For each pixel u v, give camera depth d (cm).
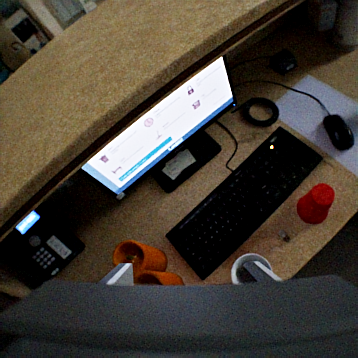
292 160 57.4
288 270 48.4
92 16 47.9
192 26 32.1
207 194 62.8
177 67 30.1
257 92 72.8
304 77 69.7
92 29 43.8
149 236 62.7
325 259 65.6
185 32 31.8
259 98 70.2
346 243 65.7
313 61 71.5
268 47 80.8
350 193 50.8
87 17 48.8
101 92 31.4
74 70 37.5
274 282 6.0
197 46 29.7
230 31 30.7
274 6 31.6
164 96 32.5
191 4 35.6
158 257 53.1
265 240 52.9
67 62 40.1
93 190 76.2
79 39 43.6
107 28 41.4
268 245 52.2
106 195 73.5
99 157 50.7
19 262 57.9
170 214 63.6
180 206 63.8
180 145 63.3
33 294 5.2
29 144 32.0
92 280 61.9
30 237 60.1
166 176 68.0
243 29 32.1
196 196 63.6
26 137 33.2
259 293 5.5
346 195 50.9
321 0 69.2
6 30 255.1
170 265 57.4
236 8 31.1
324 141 58.5
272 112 66.8
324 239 48.6
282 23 84.3
